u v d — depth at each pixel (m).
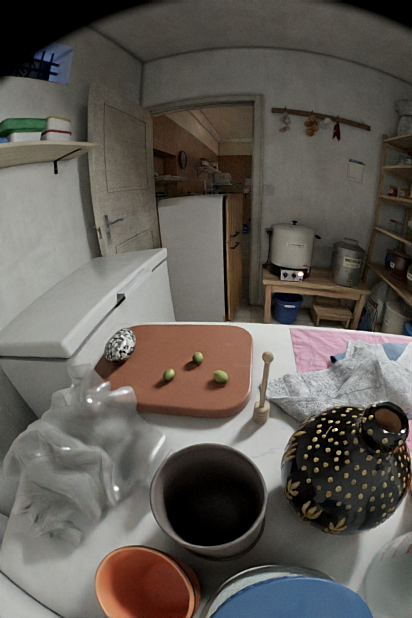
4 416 0.609
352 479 0.143
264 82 0.848
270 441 0.284
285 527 0.204
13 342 0.472
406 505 0.204
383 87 0.653
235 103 1.037
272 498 0.229
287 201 1.637
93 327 0.586
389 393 0.300
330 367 0.373
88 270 0.894
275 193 1.597
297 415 0.301
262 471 0.254
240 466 0.172
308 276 1.788
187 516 0.198
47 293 0.733
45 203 0.647
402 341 0.454
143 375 0.338
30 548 0.136
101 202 0.932
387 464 0.141
